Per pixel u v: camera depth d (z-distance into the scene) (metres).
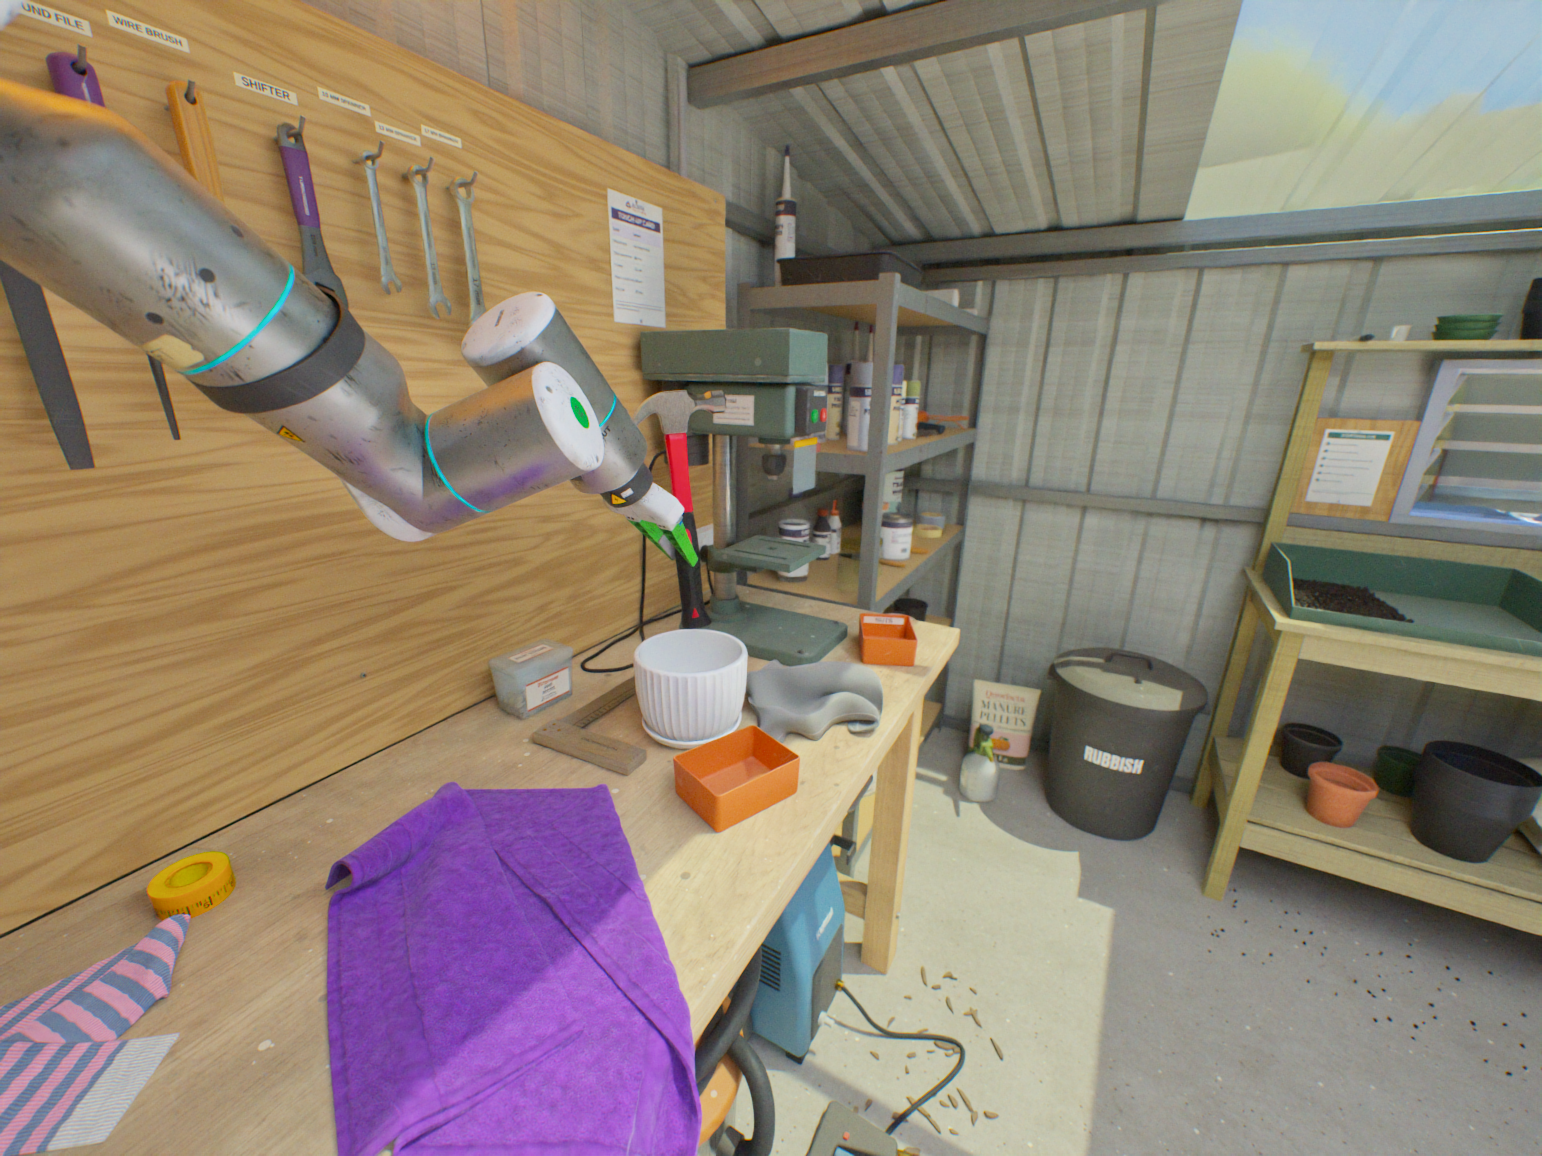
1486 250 1.573
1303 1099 1.287
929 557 1.945
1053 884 1.827
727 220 1.390
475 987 0.529
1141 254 1.939
